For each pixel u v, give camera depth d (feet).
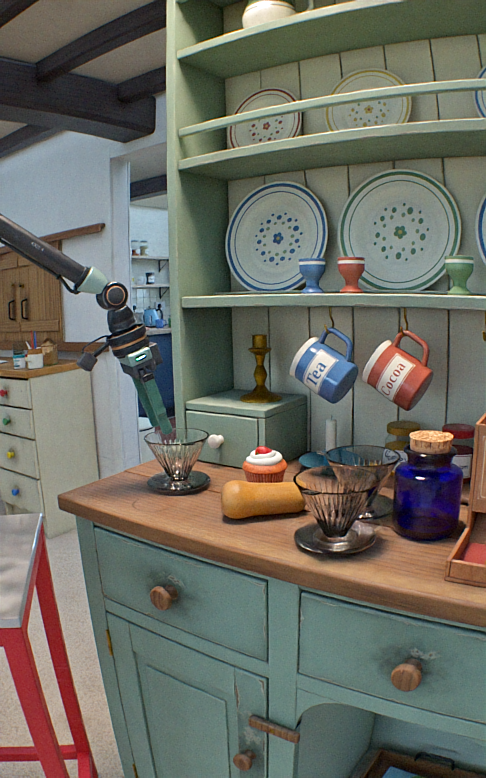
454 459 3.032
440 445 2.343
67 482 9.549
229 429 3.560
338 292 3.340
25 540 2.946
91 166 8.989
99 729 4.759
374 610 2.171
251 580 2.506
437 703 2.052
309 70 3.315
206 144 3.633
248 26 3.019
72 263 2.736
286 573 2.296
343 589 2.148
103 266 9.143
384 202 3.233
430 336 3.265
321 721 2.963
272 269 3.713
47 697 5.188
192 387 3.792
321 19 2.665
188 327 3.696
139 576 2.960
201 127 3.262
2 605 2.246
